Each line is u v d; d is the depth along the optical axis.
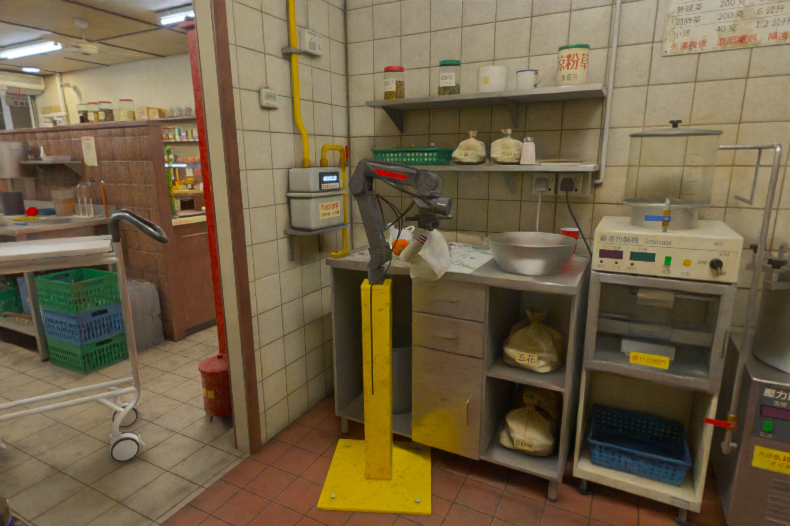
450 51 2.087
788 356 1.409
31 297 2.840
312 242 2.242
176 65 6.045
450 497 1.737
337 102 2.313
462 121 2.126
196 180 6.312
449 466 1.911
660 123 1.772
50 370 2.825
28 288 2.831
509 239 1.830
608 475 1.676
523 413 1.808
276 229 2.008
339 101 2.327
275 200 1.982
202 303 3.424
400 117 2.232
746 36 1.603
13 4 4.089
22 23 4.649
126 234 3.251
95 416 2.312
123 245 3.293
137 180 3.073
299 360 2.242
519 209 2.087
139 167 3.036
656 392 1.862
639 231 1.474
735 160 1.689
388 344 1.685
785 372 1.423
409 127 2.254
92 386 2.050
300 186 1.984
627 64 1.783
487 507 1.687
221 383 2.180
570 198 1.976
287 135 2.009
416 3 2.115
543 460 1.769
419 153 2.021
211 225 2.241
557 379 1.665
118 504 1.721
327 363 2.462
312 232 1.992
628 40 1.767
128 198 3.157
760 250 1.300
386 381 1.719
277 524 1.617
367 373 1.718
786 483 1.399
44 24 4.681
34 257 1.682
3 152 3.327
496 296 1.748
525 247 1.549
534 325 1.739
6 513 0.440
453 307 1.703
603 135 1.854
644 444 1.849
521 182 2.060
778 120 1.613
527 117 1.991
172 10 4.180
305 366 2.290
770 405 1.378
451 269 1.704
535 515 1.649
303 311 2.235
